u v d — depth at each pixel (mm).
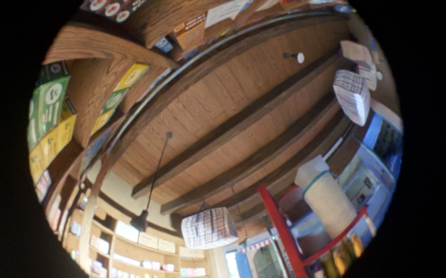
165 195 1721
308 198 464
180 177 1559
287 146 1321
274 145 1402
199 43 622
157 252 912
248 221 1704
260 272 2291
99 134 457
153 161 1380
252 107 1138
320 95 1274
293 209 570
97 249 285
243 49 779
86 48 58
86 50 61
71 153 244
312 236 338
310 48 929
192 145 1331
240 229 1773
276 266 3322
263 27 822
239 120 1112
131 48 174
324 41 841
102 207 676
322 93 1262
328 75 1122
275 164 1729
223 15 348
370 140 1843
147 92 891
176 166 1215
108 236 599
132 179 1484
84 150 325
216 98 1148
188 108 1154
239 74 1061
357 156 2256
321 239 282
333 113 1479
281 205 677
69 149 237
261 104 1076
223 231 940
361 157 2052
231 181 1437
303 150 1640
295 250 271
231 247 3443
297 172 1663
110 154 725
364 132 1073
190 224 1132
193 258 1158
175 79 1003
